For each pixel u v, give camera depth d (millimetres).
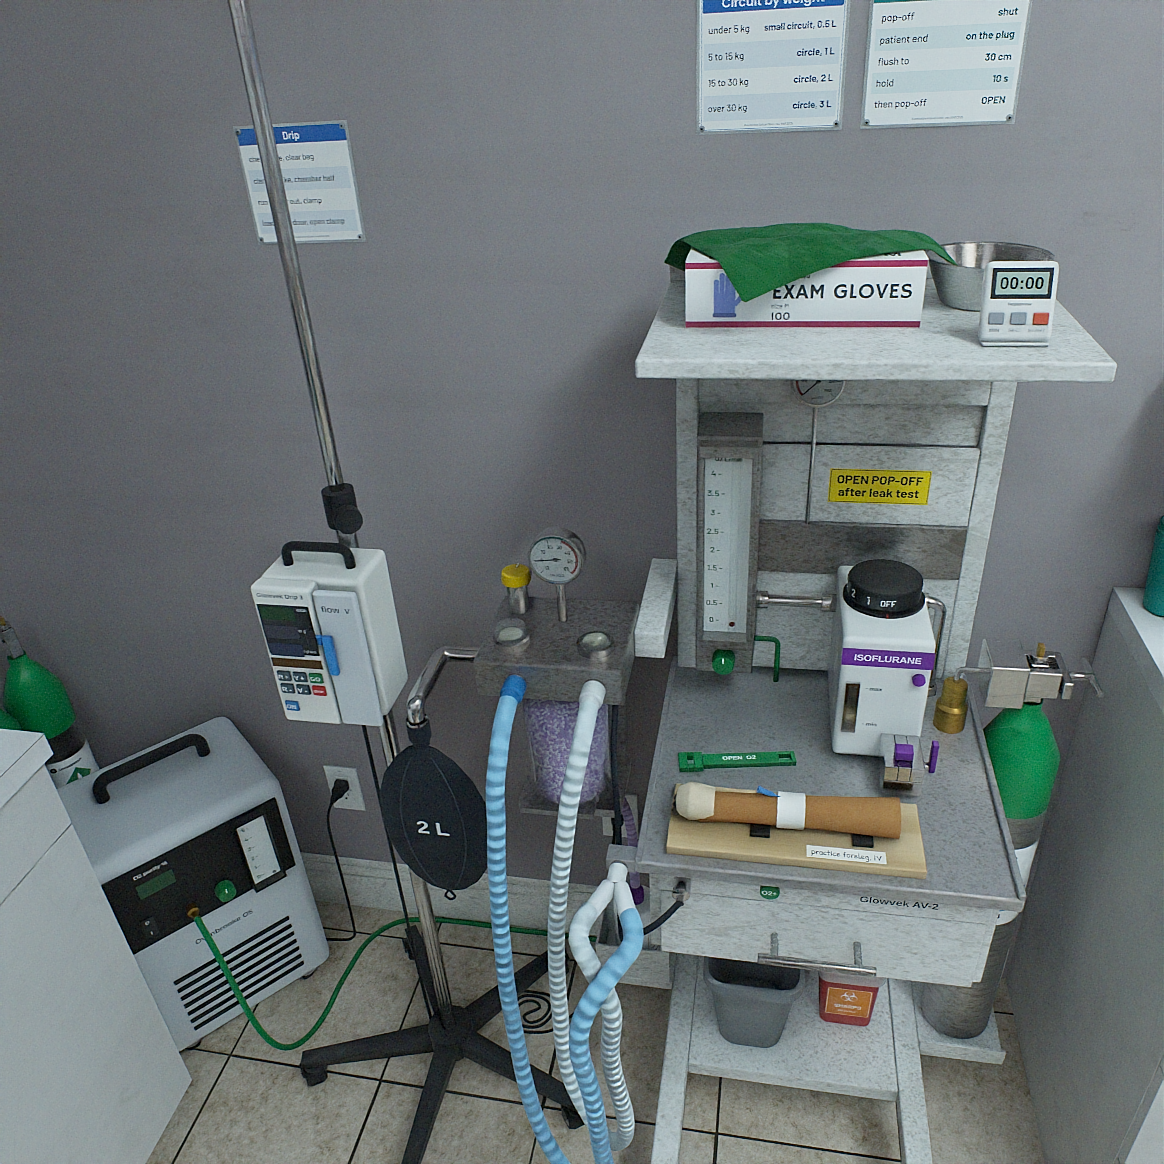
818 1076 1522
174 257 1393
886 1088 1498
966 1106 1626
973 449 1197
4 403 1588
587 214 1251
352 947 1993
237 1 880
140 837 1532
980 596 1427
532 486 1477
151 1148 1534
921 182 1155
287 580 1087
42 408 1578
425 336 1383
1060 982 1512
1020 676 1199
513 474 1472
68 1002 1330
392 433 1476
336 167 1278
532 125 1207
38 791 1258
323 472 1537
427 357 1399
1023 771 1252
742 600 1266
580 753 1086
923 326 960
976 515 1236
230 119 1274
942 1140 1579
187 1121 1681
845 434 1230
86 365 1518
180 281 1411
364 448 1499
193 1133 1662
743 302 975
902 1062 1529
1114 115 1080
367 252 1334
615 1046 1082
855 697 1185
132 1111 1482
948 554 1267
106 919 1404
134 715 1926
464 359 1390
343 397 1460
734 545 1225
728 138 1171
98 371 1520
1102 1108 1305
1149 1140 1188
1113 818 1328
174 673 1841
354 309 1382
